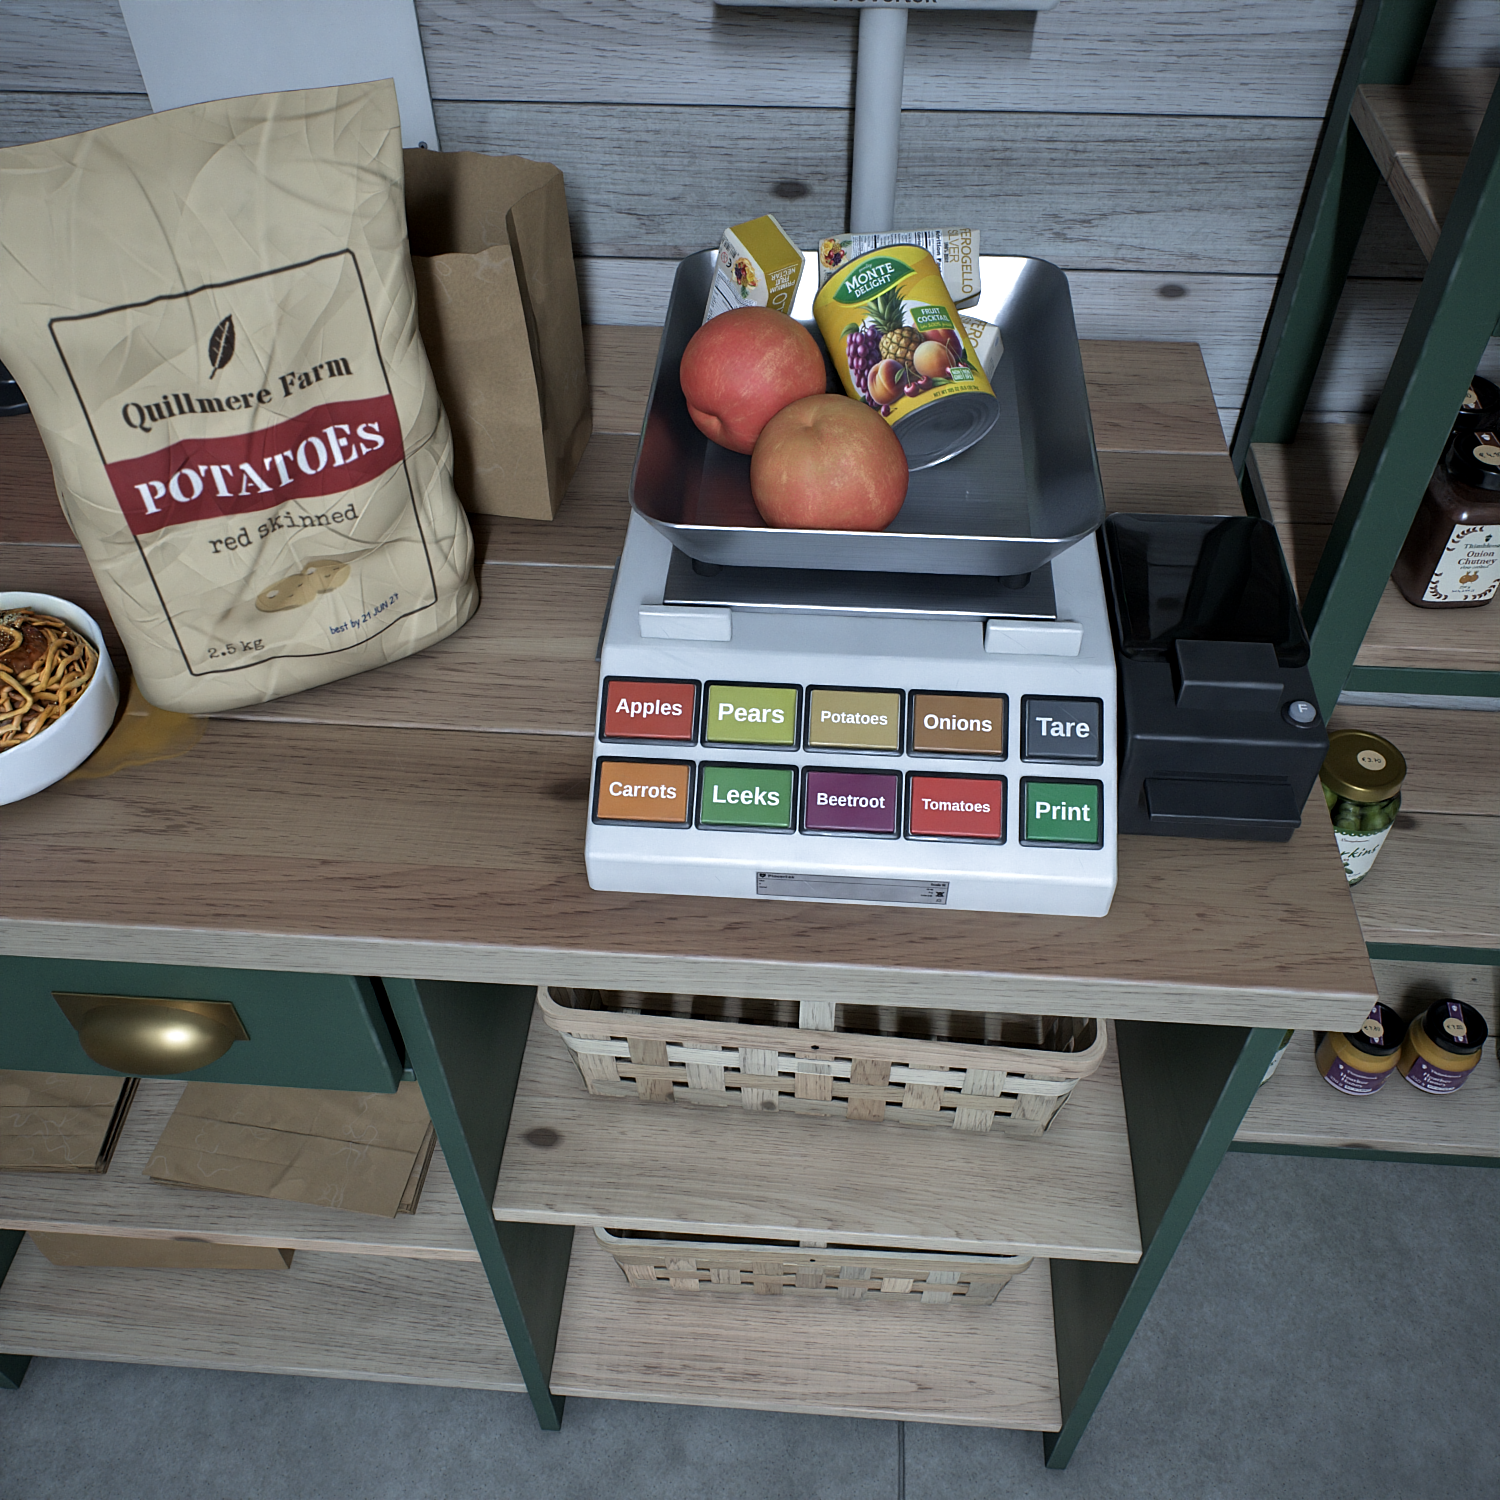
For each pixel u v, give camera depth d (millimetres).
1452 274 762
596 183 1060
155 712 842
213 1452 1392
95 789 800
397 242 721
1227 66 966
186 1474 1378
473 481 950
